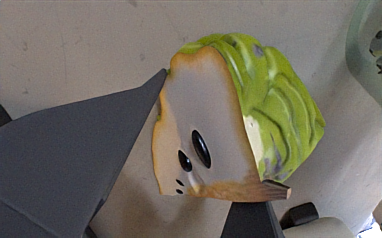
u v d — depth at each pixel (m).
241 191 0.098
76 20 0.109
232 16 0.121
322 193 0.241
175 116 0.119
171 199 0.202
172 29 0.119
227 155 0.098
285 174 0.094
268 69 0.095
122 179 0.177
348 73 0.155
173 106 0.117
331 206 0.261
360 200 0.265
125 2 0.108
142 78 0.132
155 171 0.169
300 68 0.146
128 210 0.201
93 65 0.123
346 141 0.198
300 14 0.126
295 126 0.098
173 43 0.123
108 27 0.113
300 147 0.097
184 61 0.097
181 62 0.098
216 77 0.086
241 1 0.117
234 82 0.080
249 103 0.086
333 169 0.219
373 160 0.222
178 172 0.140
